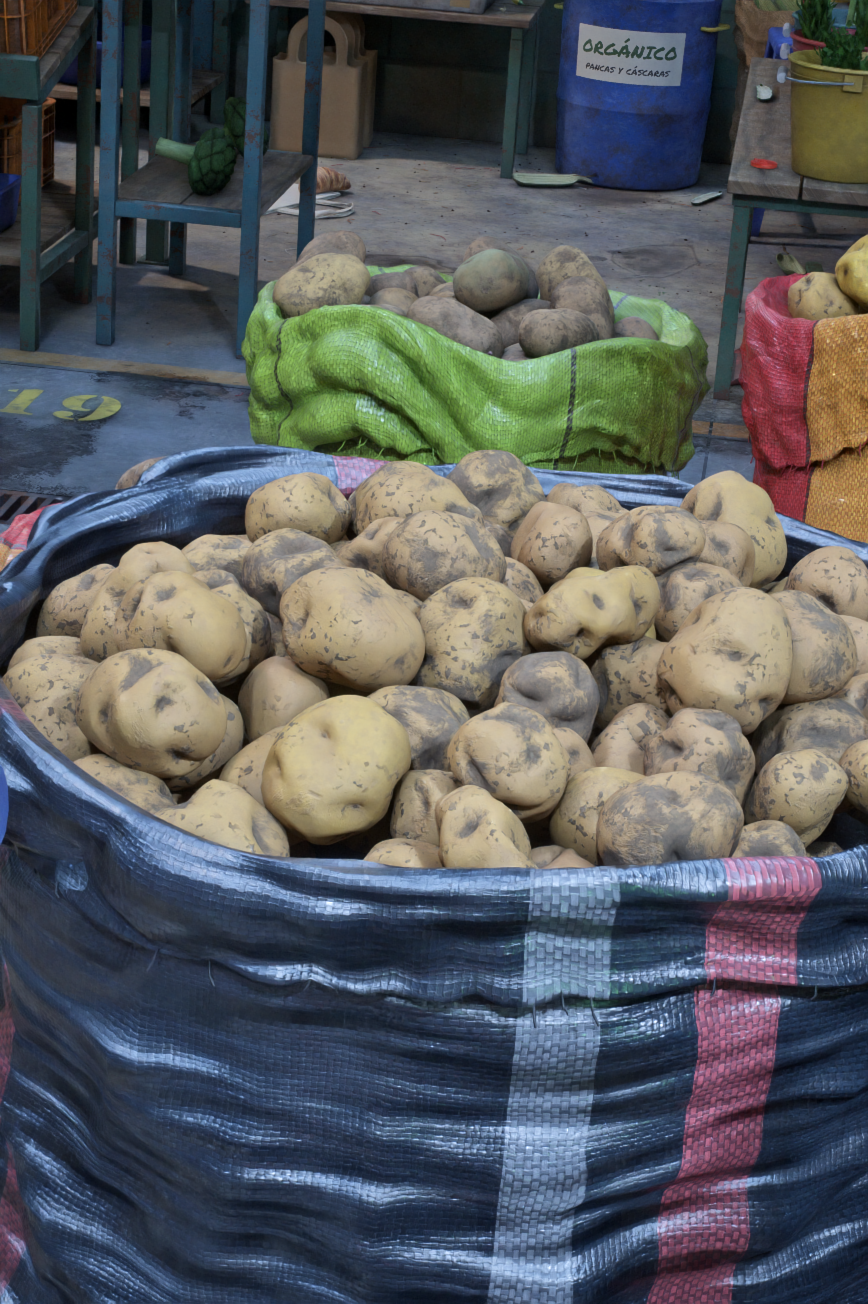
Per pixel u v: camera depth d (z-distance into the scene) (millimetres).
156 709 1114
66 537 1352
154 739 1114
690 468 4478
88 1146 1146
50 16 4839
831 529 2149
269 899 1024
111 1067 1090
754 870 1017
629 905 1008
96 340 4949
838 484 2139
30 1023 1150
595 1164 1061
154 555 1237
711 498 1400
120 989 1083
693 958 1036
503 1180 1057
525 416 2117
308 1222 1087
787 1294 1127
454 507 1338
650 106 6535
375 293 2272
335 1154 1073
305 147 5361
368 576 1185
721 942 1038
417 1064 1046
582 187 6630
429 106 7100
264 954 1031
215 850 1030
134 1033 1080
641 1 6432
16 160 5183
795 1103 1087
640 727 1166
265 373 2167
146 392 4679
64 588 1299
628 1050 1042
